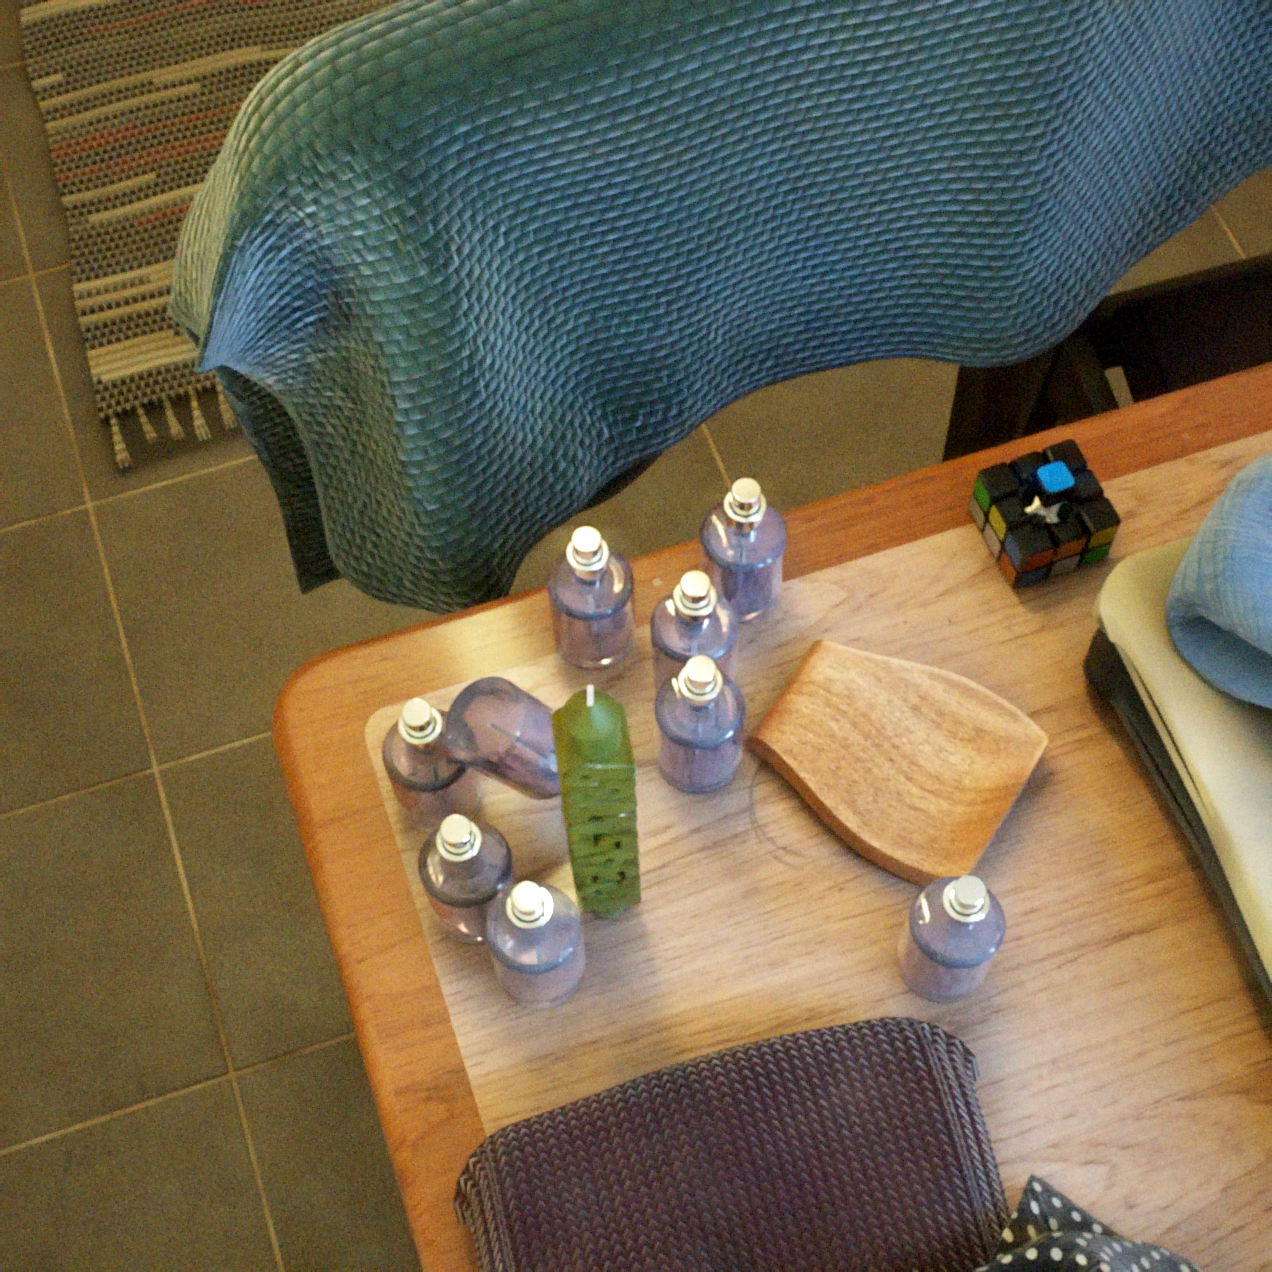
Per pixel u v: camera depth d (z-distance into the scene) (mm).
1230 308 1374
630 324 1061
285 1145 1585
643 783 947
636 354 1079
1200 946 904
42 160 2070
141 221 2018
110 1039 1629
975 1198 809
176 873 1696
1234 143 1226
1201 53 1150
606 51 899
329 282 962
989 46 987
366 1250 1546
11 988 1651
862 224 1075
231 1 2163
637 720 963
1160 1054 881
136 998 1645
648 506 1857
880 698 946
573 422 1087
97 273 1986
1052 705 962
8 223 2032
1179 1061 879
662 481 1870
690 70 928
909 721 944
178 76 2112
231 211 905
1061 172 1074
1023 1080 877
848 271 1105
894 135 1023
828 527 1012
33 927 1676
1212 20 1141
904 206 1071
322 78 872
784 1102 827
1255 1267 837
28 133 2088
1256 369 1054
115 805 1726
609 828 794
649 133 949
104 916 1679
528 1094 878
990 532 992
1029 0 967
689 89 938
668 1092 831
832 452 1881
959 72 997
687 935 911
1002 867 923
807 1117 825
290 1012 1636
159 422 1913
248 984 1648
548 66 892
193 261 964
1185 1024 887
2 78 2125
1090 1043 884
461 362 975
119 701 1774
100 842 1710
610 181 968
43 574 1837
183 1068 1616
